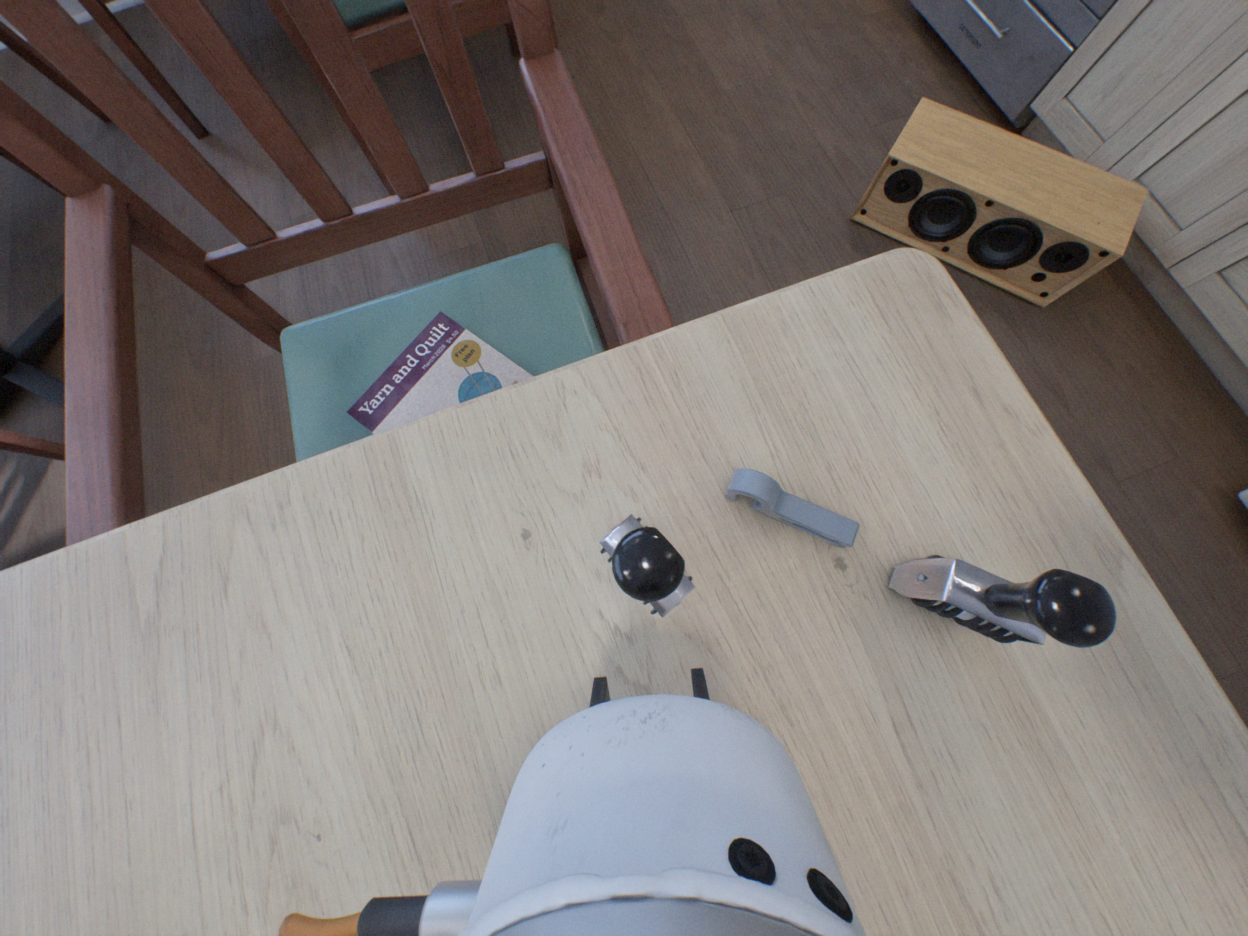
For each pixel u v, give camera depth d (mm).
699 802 79
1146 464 1007
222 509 293
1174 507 979
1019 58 1148
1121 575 261
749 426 294
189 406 1137
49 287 1256
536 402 304
